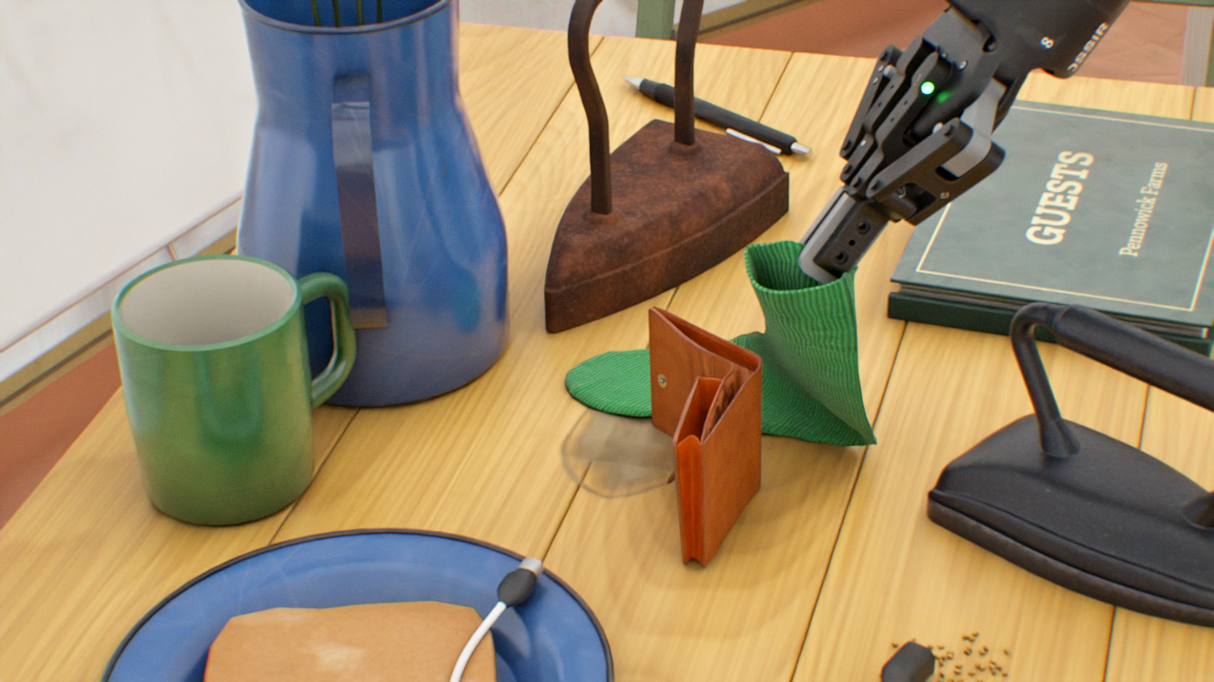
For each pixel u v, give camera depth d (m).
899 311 1.180
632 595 0.998
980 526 1.016
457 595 0.986
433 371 1.121
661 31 1.656
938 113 0.965
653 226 1.194
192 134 2.362
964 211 1.233
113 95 2.246
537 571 0.972
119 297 1.031
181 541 1.040
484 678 0.926
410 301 1.095
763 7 2.976
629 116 1.386
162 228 2.362
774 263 1.023
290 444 1.040
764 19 2.986
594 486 1.067
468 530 1.041
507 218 1.284
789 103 1.396
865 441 1.080
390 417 1.119
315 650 0.943
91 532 1.047
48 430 2.308
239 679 0.928
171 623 0.964
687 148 1.252
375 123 1.064
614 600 0.996
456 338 1.119
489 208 1.122
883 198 0.972
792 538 1.030
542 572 0.983
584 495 1.061
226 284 1.066
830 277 1.010
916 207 0.976
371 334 1.100
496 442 1.099
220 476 1.029
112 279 2.335
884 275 1.221
